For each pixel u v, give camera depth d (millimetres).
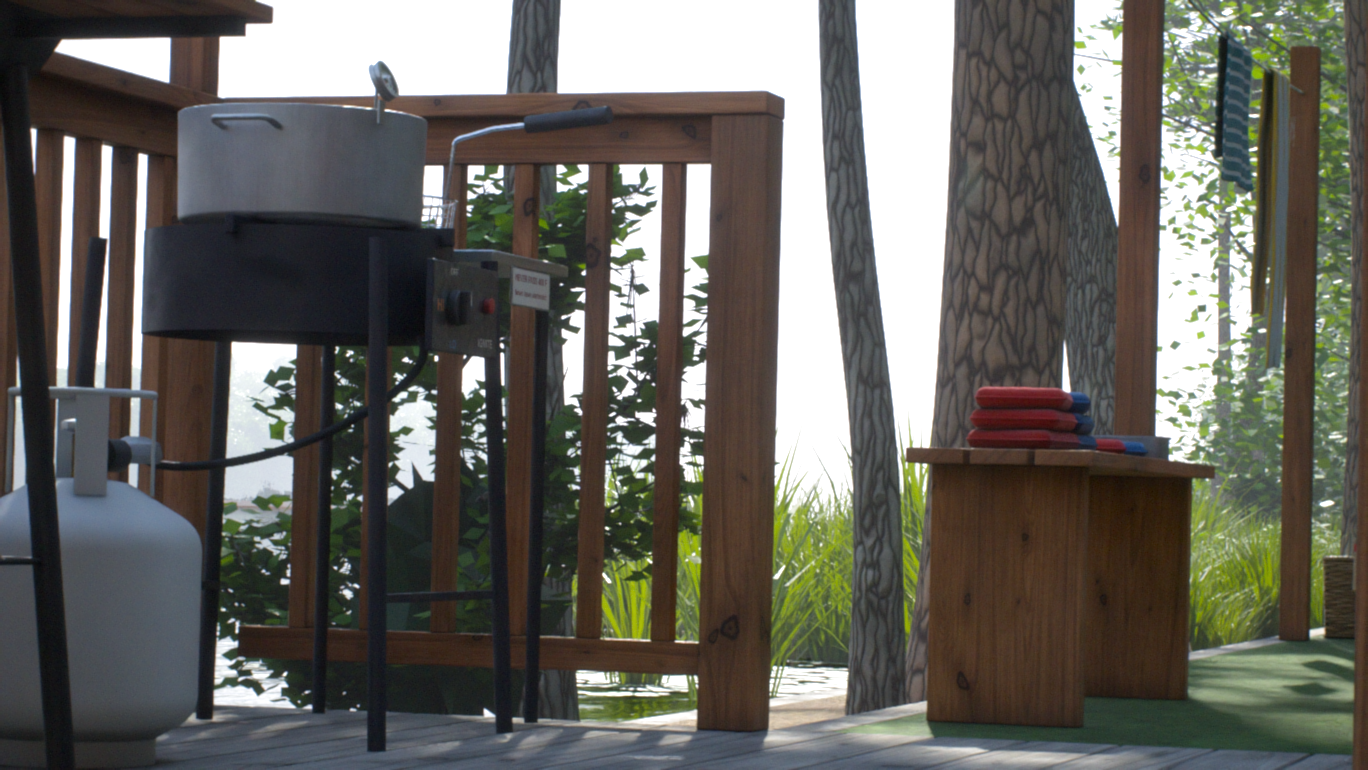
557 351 7615
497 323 4881
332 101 5483
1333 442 44692
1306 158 10111
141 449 4391
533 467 5166
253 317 4550
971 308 11083
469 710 6598
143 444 4394
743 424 5263
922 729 5438
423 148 4745
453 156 5079
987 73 11106
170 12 3729
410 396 7166
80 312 5195
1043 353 11072
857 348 9304
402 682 6549
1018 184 11062
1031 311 11058
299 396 5517
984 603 5624
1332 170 32006
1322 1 32442
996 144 11076
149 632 4222
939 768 4588
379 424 4475
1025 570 5606
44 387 3836
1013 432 5641
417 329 4638
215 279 4568
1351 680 7575
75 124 5137
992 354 11041
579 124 4990
